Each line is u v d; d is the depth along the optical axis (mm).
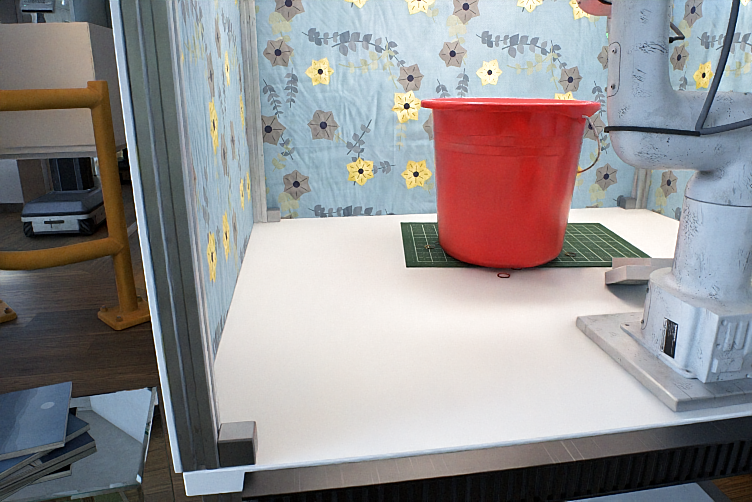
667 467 477
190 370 414
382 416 510
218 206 700
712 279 552
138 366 2080
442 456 459
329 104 1187
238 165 954
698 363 540
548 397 540
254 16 1084
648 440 476
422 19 1162
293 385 563
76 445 906
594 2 710
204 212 596
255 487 422
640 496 839
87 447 913
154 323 391
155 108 354
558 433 483
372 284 845
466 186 863
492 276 879
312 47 1146
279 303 772
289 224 1201
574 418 505
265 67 1144
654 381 539
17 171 4478
